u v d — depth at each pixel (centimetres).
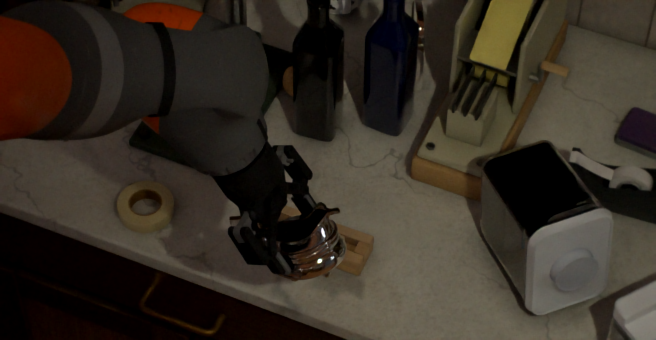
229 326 228.9
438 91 238.5
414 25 220.7
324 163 230.4
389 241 222.2
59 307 245.7
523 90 227.1
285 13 248.0
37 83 144.4
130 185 225.5
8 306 252.2
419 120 235.2
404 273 219.0
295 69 222.6
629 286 217.8
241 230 187.2
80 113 157.1
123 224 223.5
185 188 227.6
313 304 215.9
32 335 257.9
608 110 236.3
